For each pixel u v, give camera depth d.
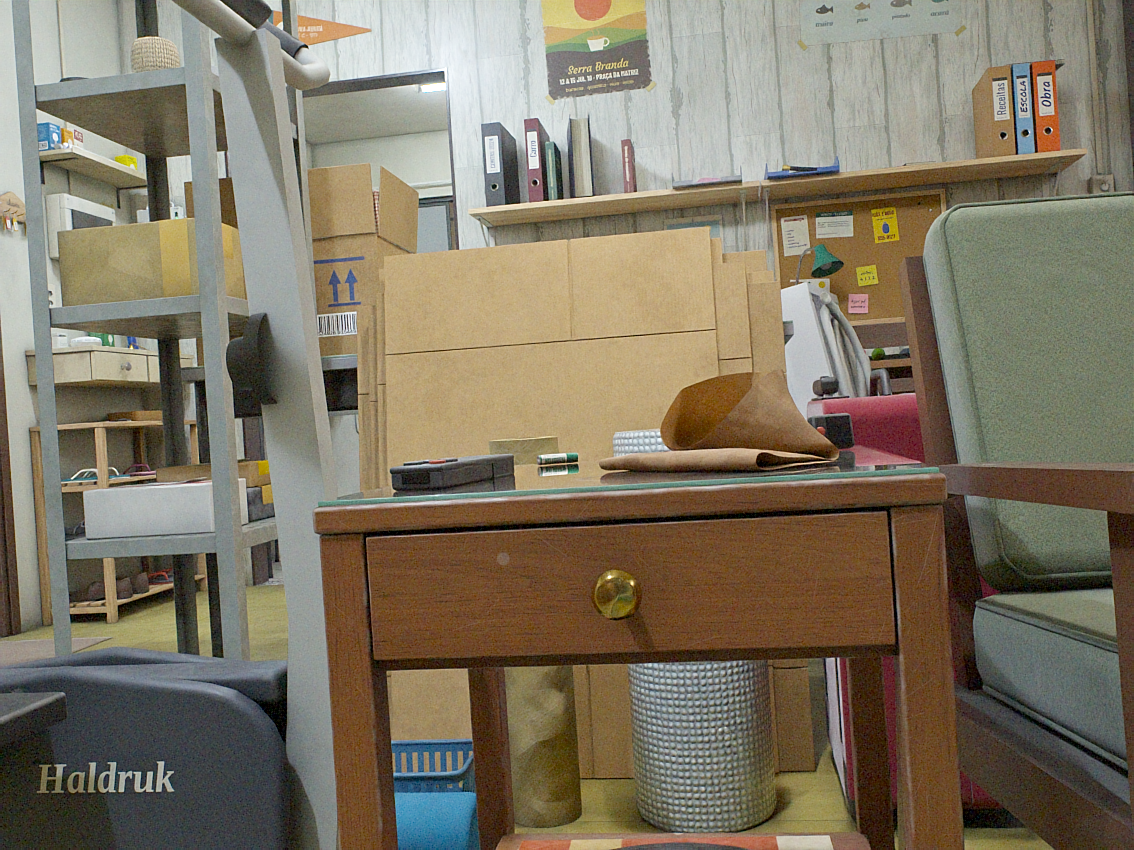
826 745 1.935
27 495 3.811
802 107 4.147
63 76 4.167
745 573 0.717
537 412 1.939
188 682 0.958
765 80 4.168
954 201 4.063
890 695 1.510
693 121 4.213
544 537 0.738
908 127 4.086
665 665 1.573
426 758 1.887
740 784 1.567
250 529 1.733
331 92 4.545
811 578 0.710
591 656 0.752
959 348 1.231
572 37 4.283
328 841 0.968
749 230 4.184
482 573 0.745
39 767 0.972
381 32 4.409
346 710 0.763
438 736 1.889
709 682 1.557
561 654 0.738
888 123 4.097
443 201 6.601
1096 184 3.951
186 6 0.876
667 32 4.225
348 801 0.764
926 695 0.700
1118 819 0.732
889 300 4.092
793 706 1.820
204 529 1.713
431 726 1.894
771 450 0.791
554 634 0.738
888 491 0.699
